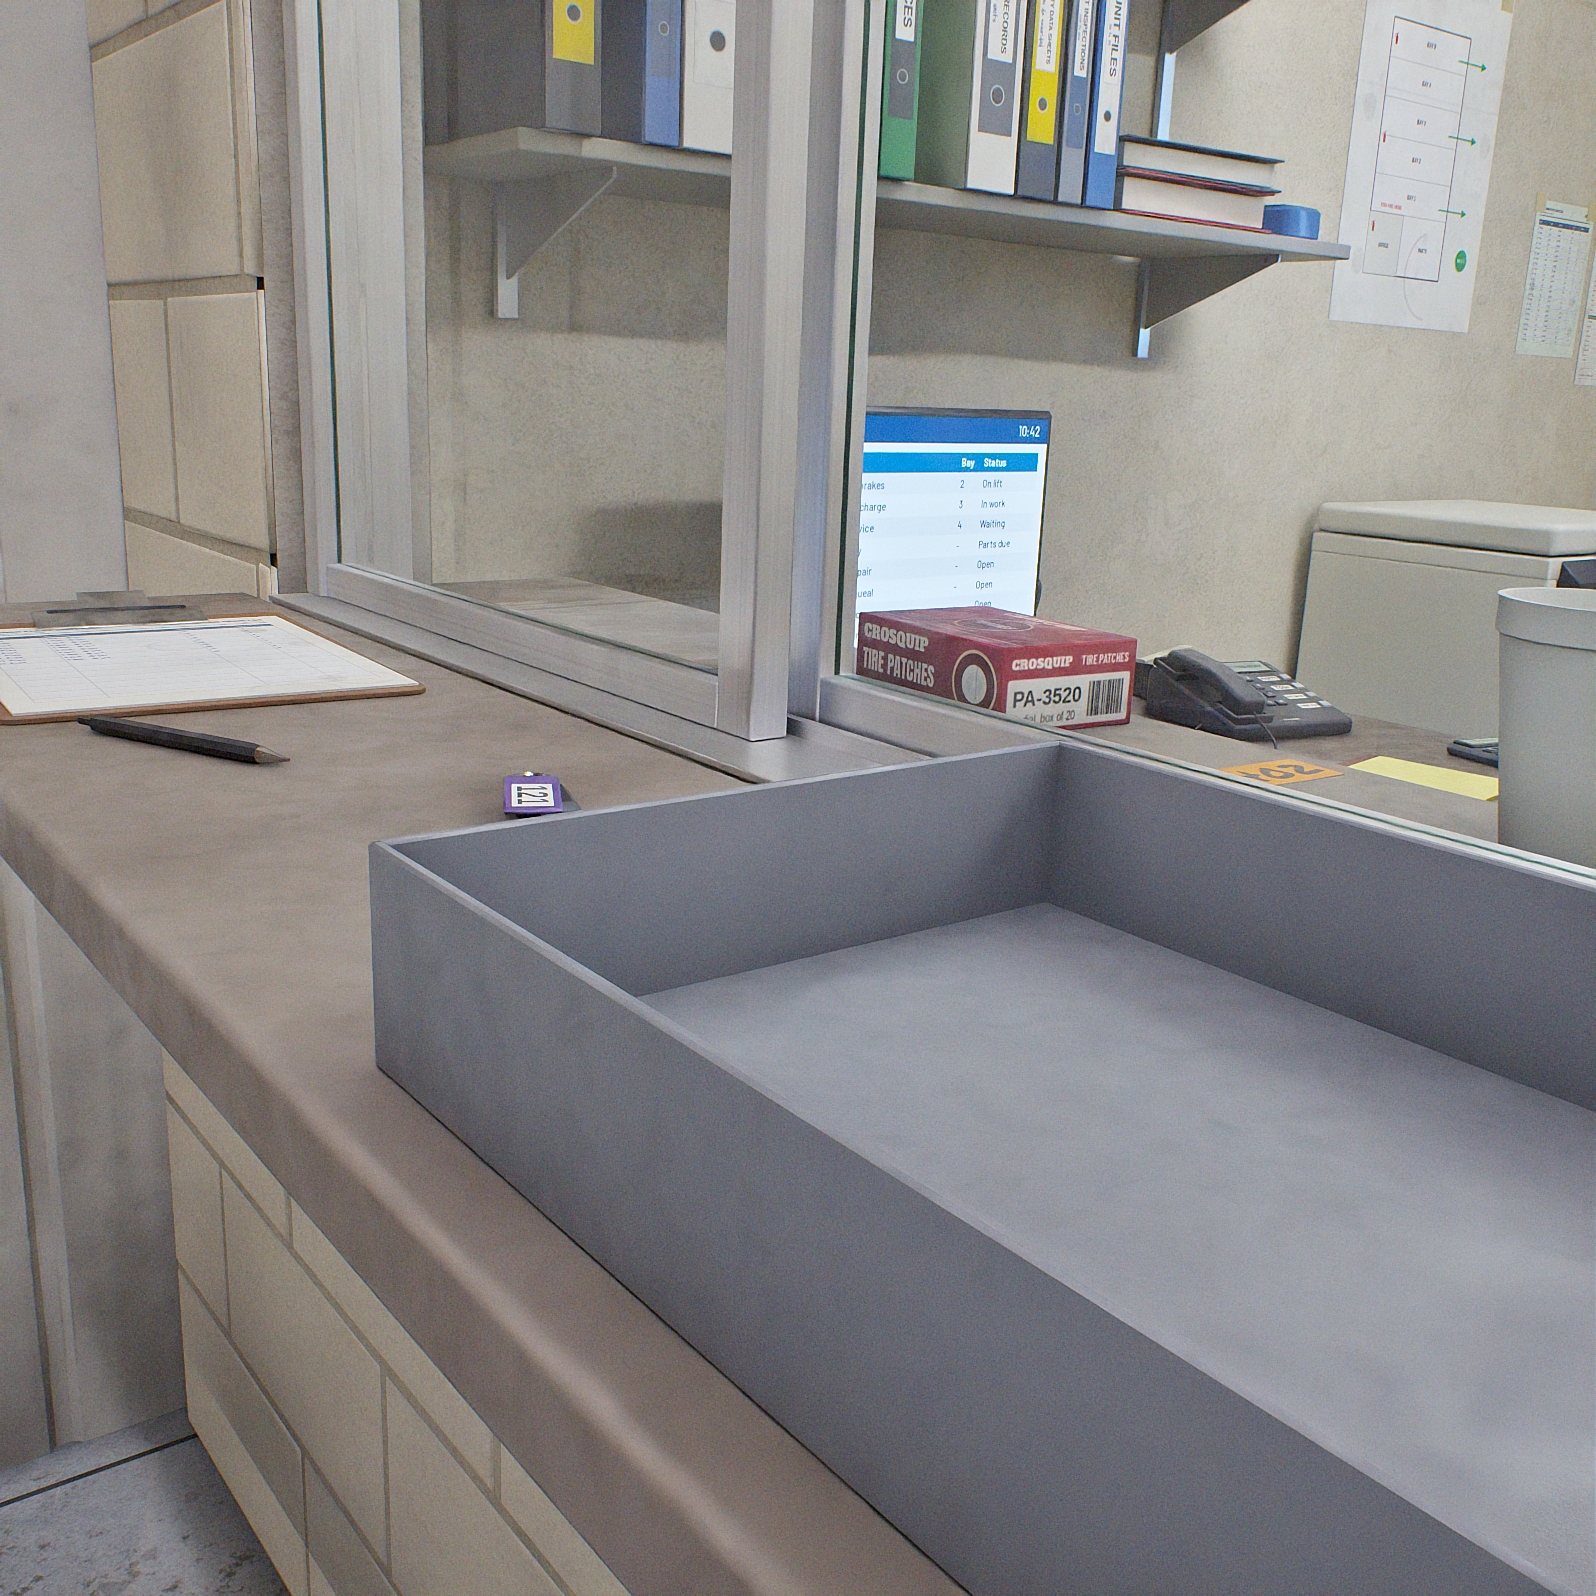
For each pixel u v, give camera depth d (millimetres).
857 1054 439
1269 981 501
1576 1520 266
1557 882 422
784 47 729
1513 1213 367
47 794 678
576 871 450
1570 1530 263
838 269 771
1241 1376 201
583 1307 322
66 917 601
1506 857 542
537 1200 357
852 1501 269
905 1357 254
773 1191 279
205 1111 1606
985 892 556
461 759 768
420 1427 1226
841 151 757
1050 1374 227
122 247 1452
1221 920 514
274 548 1250
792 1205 275
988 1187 369
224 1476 1736
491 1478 1126
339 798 690
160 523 1475
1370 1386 300
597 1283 331
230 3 1165
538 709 888
